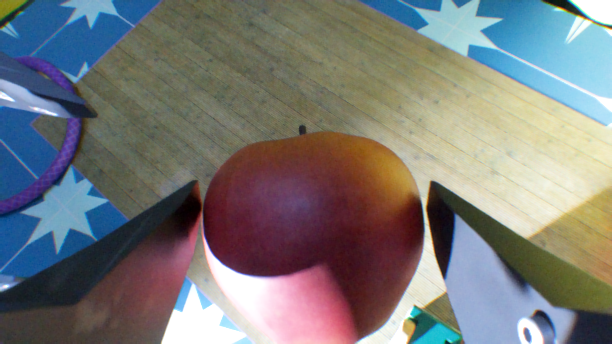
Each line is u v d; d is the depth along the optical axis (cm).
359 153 11.4
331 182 10.6
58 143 54.7
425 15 53.4
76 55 60.2
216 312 43.5
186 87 54.9
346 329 11.0
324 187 10.5
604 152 43.4
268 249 10.4
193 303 44.2
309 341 11.5
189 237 11.7
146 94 55.5
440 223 11.4
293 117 50.7
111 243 9.1
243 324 42.6
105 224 49.3
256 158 11.5
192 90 54.6
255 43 55.9
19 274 48.6
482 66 49.3
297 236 10.3
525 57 49.0
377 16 54.4
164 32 59.1
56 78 54.5
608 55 47.4
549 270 8.1
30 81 14.2
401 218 11.1
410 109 48.7
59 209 51.0
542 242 41.1
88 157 53.2
